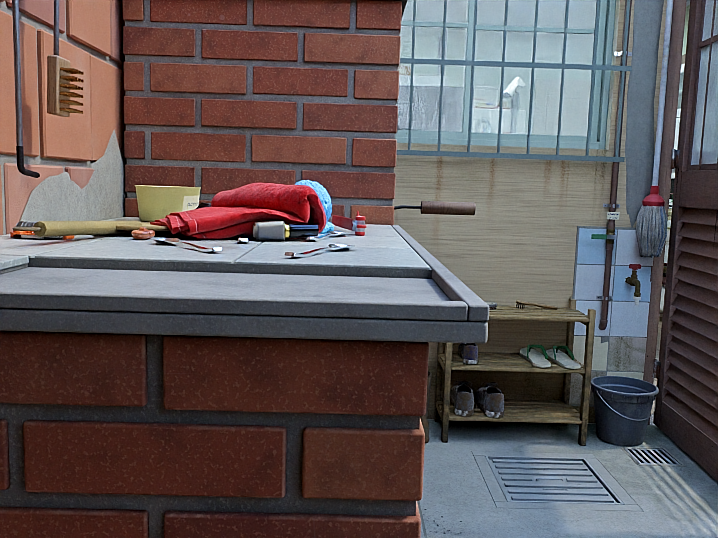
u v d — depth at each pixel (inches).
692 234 103.60
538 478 93.09
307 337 18.95
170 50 53.38
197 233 36.17
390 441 19.68
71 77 37.74
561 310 109.38
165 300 18.74
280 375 19.41
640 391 110.20
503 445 104.55
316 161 54.55
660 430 113.23
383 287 24.74
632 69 108.32
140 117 53.95
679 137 108.47
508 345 113.82
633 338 113.72
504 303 112.94
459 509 83.29
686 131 106.38
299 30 53.46
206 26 53.32
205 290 22.83
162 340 19.44
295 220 37.51
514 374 114.46
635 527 80.20
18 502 19.99
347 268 27.33
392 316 18.89
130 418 19.72
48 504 20.01
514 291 112.71
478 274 112.29
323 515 20.07
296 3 53.03
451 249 111.68
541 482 92.56
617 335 113.64
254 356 19.33
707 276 99.37
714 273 95.89
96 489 19.76
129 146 54.24
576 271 112.21
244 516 19.93
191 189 49.51
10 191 37.35
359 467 19.76
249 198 40.28
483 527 79.03
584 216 111.33
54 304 18.71
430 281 26.68
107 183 51.17
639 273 112.40
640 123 109.39
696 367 101.61
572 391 114.72
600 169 110.42
